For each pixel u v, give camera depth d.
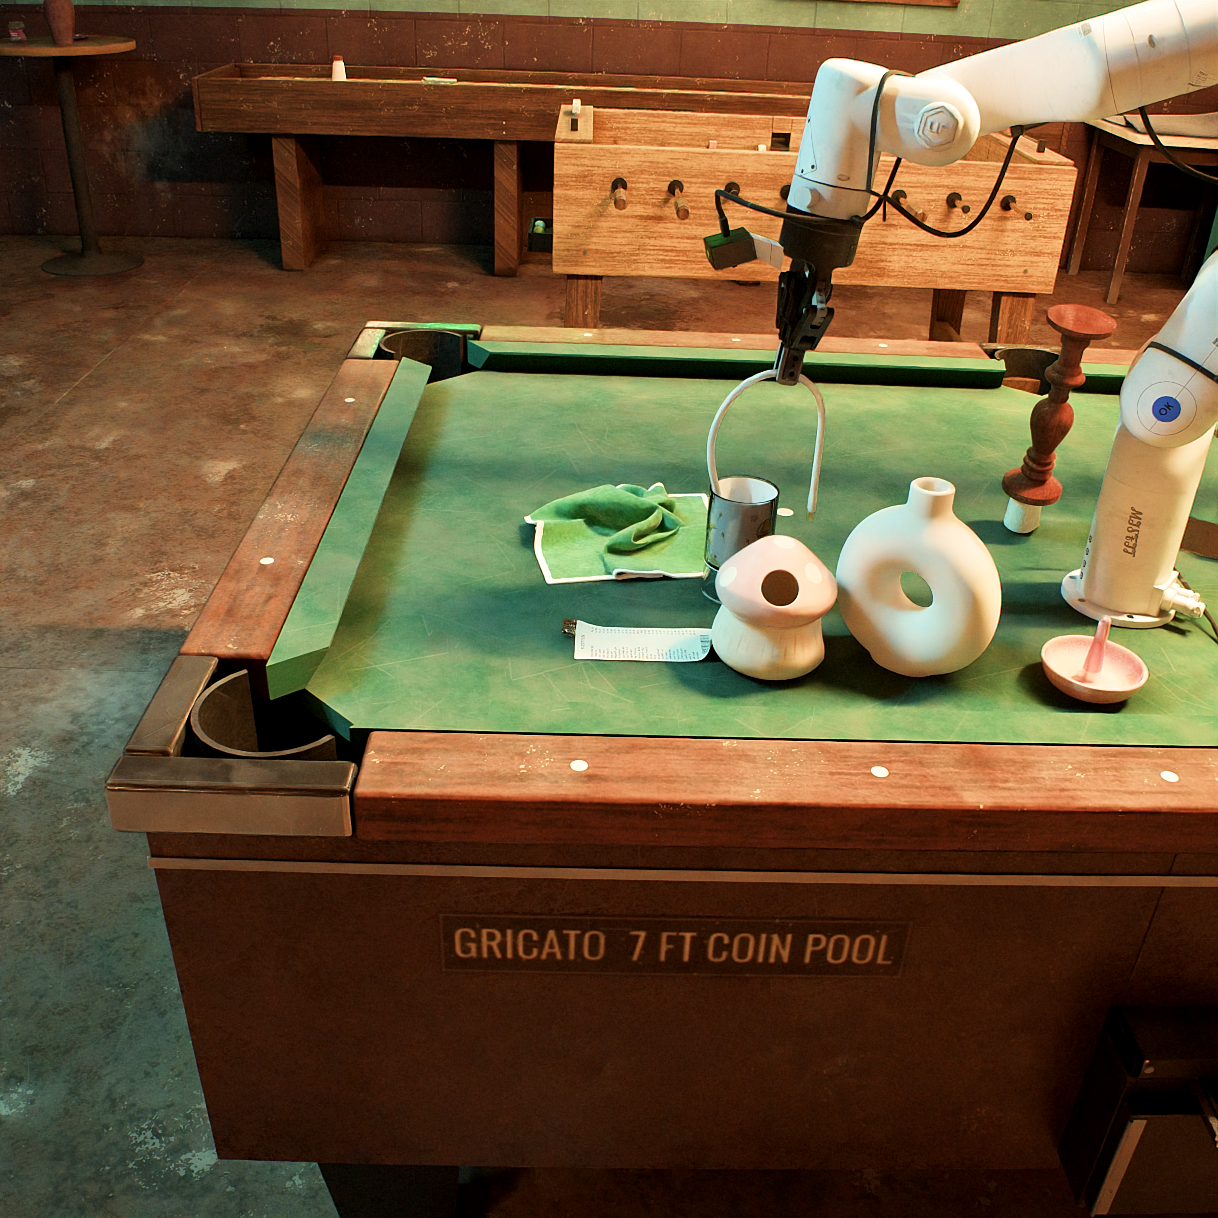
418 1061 1.136
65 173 5.695
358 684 1.154
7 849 2.031
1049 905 1.046
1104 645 1.169
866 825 0.971
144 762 0.967
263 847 1.000
